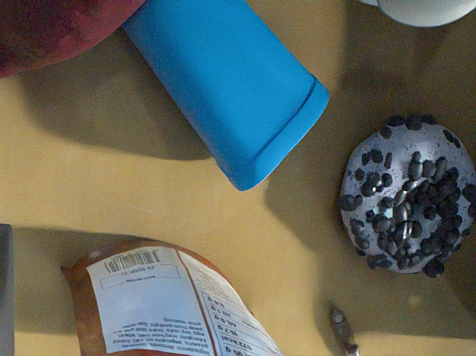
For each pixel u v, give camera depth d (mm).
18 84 576
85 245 613
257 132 543
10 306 151
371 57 602
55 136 589
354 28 594
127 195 607
